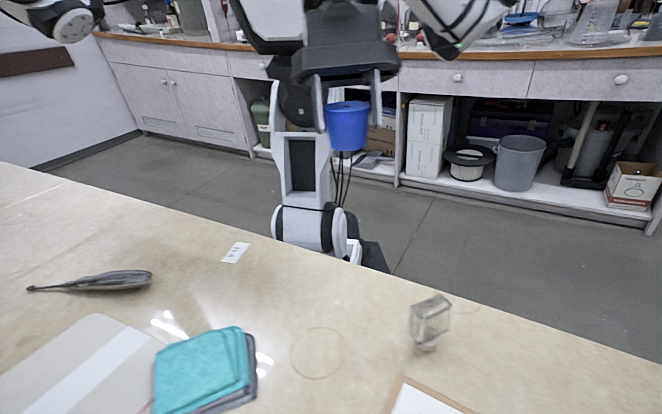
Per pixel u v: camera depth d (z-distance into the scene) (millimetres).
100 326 506
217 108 2666
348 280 538
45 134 2754
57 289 572
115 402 418
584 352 429
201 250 621
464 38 547
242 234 651
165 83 2783
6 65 2515
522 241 1801
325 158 882
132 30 2819
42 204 784
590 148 1966
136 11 3046
